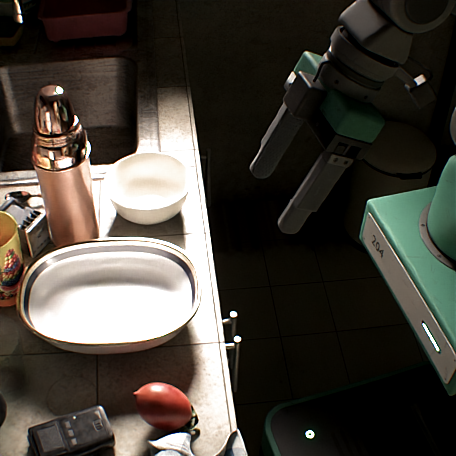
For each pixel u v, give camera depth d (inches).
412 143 79.67
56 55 56.91
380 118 23.91
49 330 35.20
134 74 56.28
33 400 32.85
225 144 87.36
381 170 78.37
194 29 74.75
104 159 57.39
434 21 22.25
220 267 86.30
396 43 22.69
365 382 62.80
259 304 82.15
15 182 44.39
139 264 38.26
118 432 31.80
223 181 91.91
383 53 22.86
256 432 69.68
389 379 62.99
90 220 38.96
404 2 21.31
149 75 53.93
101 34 57.97
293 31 76.33
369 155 79.15
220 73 79.48
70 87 57.64
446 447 55.25
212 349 35.51
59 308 36.51
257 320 80.41
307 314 81.16
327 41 77.75
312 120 24.97
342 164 24.80
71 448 29.93
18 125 59.37
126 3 57.42
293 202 26.04
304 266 86.68
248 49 77.49
